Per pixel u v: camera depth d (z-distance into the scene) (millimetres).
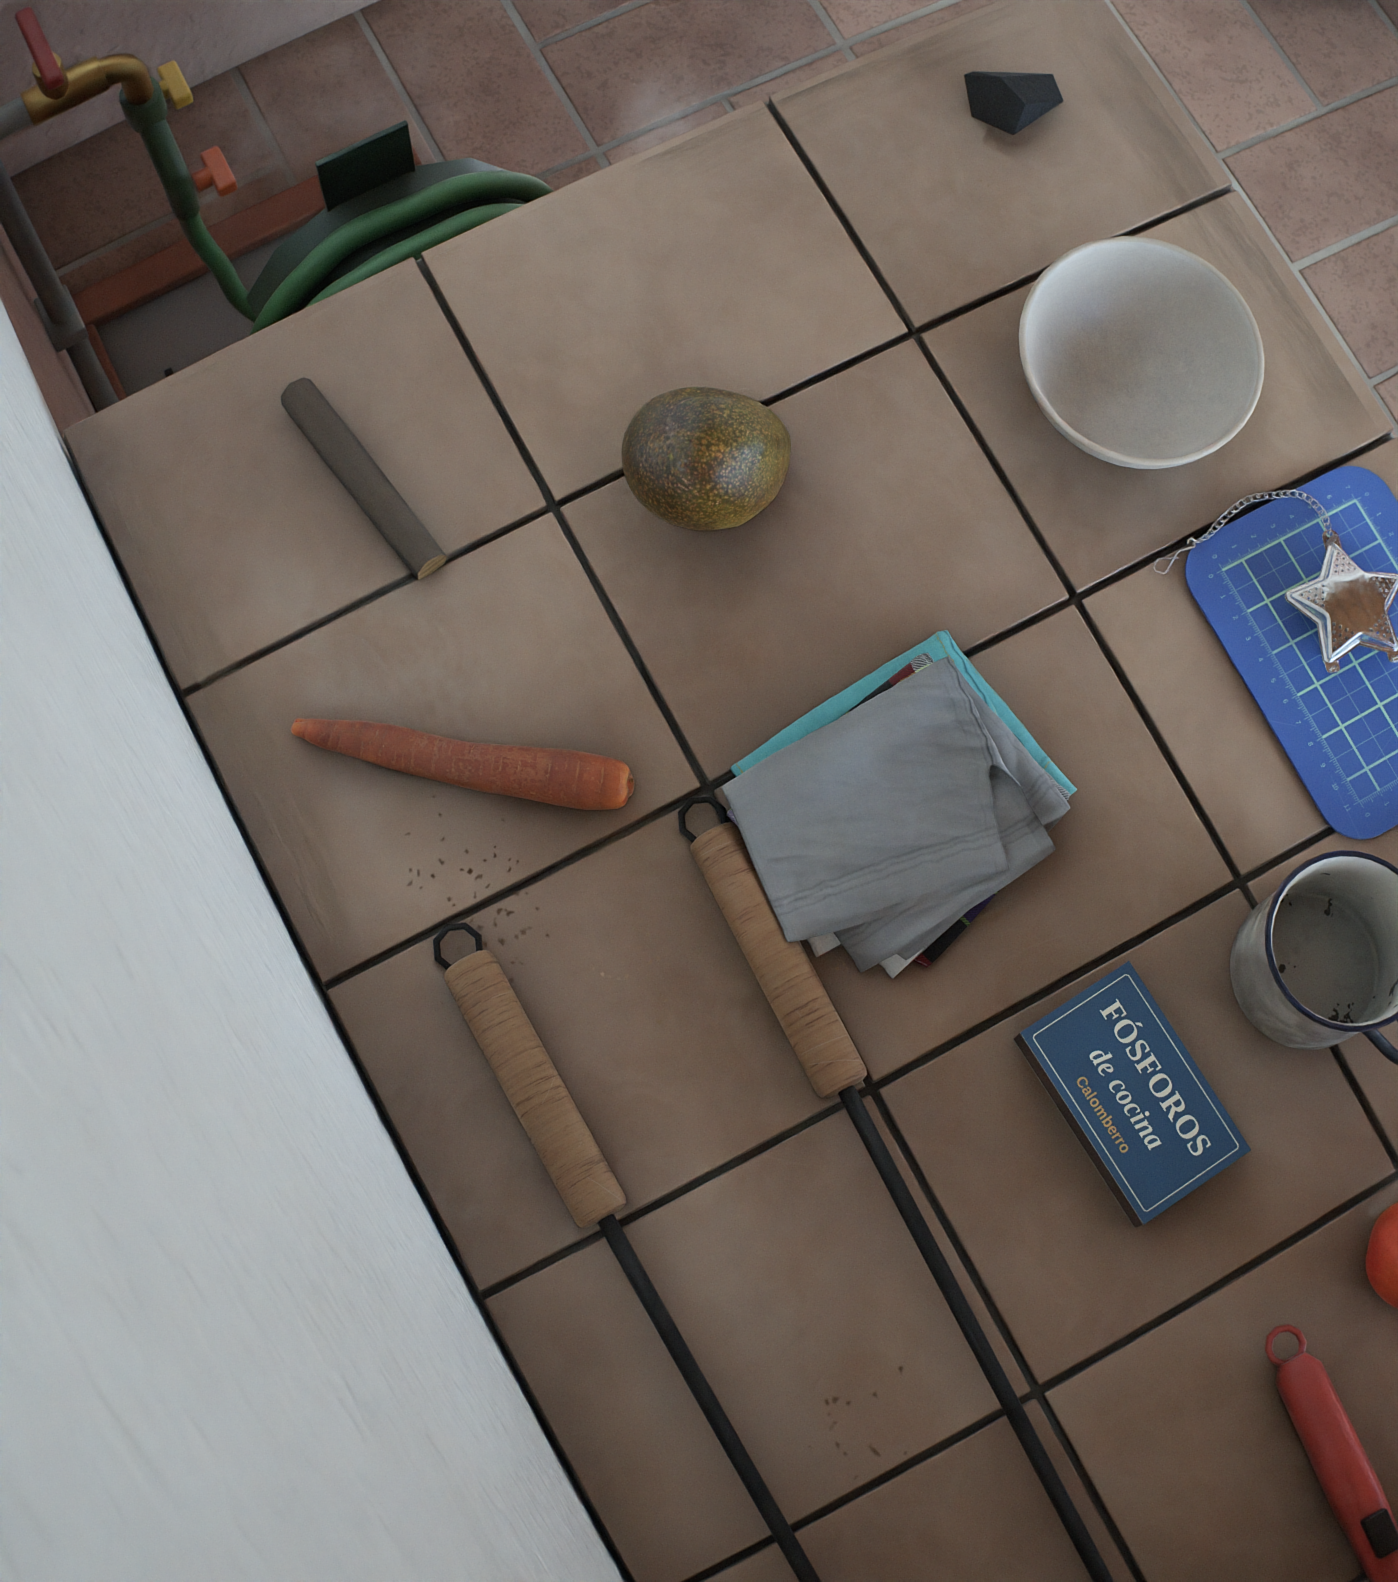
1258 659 1143
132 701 810
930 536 1156
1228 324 1145
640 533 1152
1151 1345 1060
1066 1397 1052
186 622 1133
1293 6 2286
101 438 1156
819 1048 1064
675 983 1096
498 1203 1067
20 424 903
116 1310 265
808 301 1187
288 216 2152
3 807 377
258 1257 415
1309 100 2256
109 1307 262
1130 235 1214
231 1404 308
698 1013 1092
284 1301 418
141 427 1158
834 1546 1032
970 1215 1073
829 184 1206
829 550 1153
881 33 2255
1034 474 1167
